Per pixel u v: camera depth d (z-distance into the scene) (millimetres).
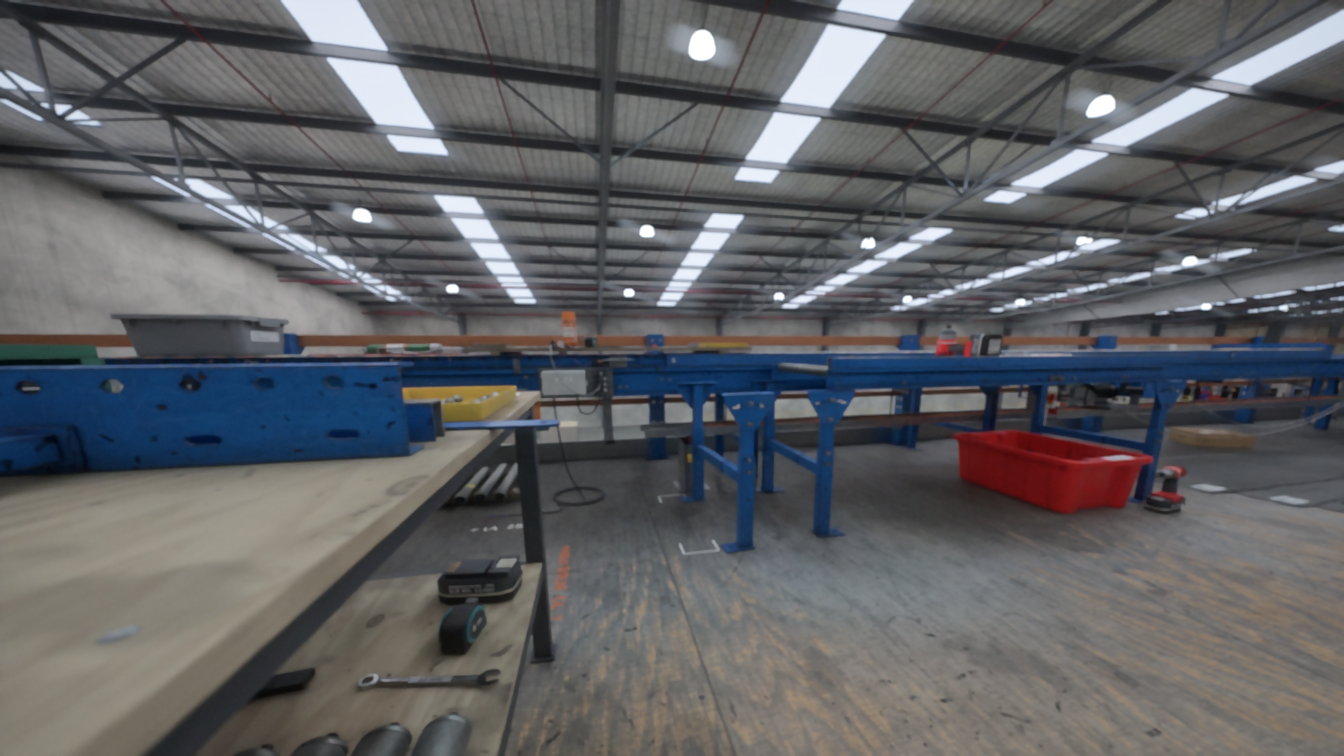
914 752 696
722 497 1903
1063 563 1305
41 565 163
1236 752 693
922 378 1513
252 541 183
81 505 227
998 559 1331
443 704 520
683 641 964
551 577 1238
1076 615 1051
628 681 848
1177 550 1385
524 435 817
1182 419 3642
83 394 280
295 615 151
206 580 152
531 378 1734
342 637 643
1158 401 1761
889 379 1485
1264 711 771
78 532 193
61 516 212
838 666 885
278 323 1762
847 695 811
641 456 2644
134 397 286
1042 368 1587
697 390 1783
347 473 285
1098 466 1617
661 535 1516
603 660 906
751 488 1380
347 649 617
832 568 1282
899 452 2715
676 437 2687
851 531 1541
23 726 93
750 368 1903
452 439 393
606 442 1844
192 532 193
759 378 1949
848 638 971
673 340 2528
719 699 803
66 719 95
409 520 278
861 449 2801
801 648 939
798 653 924
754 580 1217
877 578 1224
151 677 107
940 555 1359
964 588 1171
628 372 1814
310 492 247
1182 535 1495
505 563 748
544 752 699
